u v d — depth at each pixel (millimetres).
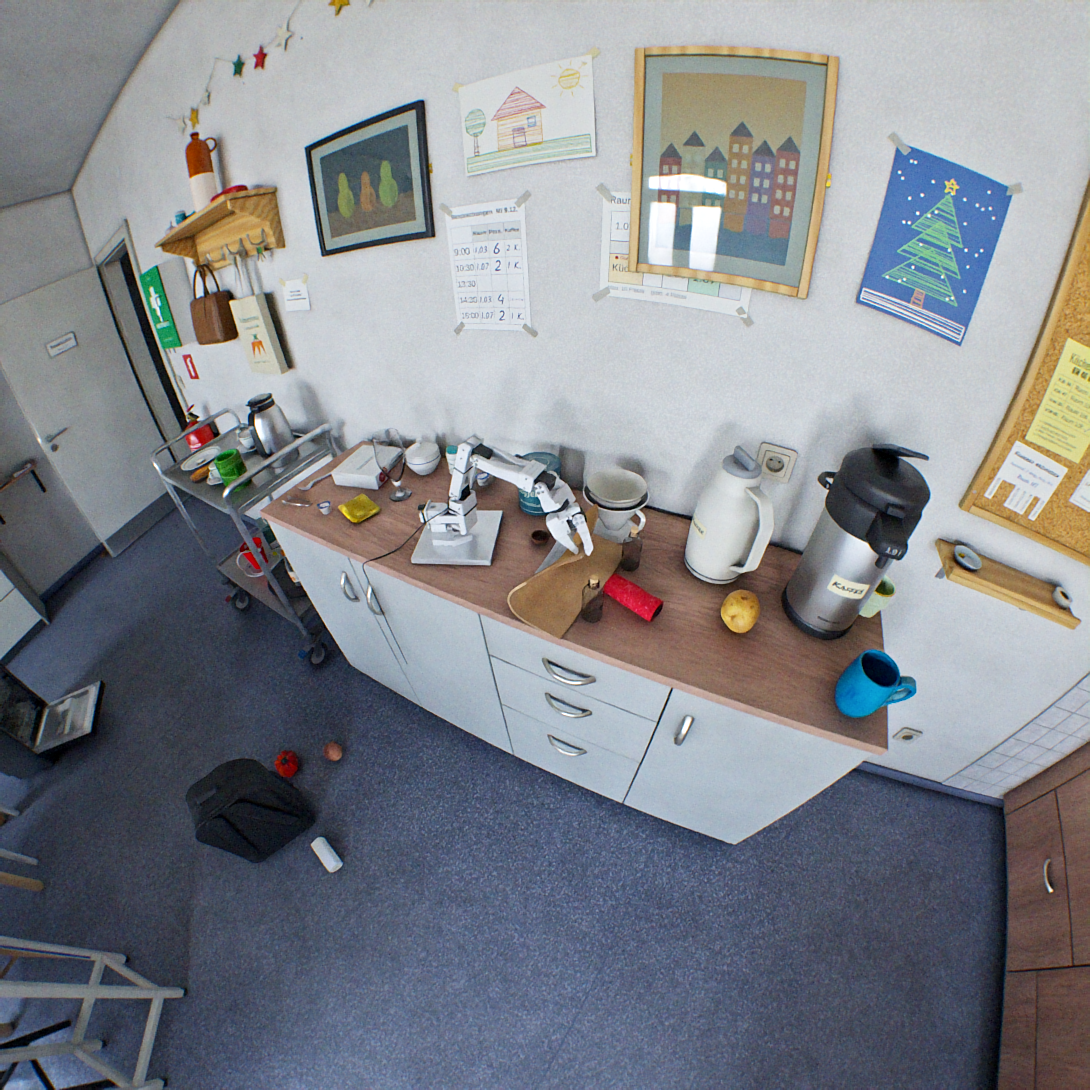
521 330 891
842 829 1159
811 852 1119
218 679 1613
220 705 1516
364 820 1239
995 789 1031
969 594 753
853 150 397
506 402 1043
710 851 1168
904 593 849
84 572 2150
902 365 582
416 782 1356
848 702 583
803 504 856
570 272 758
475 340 958
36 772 1061
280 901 990
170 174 886
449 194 724
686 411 854
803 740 646
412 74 536
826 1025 690
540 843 1213
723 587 839
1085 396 391
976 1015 551
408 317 988
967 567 648
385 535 972
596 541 929
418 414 1202
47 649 1611
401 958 917
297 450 1363
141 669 1605
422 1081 638
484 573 876
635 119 496
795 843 1151
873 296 534
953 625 819
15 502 1578
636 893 1086
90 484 1958
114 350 1837
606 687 806
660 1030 766
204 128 721
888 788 1238
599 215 657
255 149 751
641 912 1041
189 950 783
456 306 913
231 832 910
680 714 756
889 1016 654
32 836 853
